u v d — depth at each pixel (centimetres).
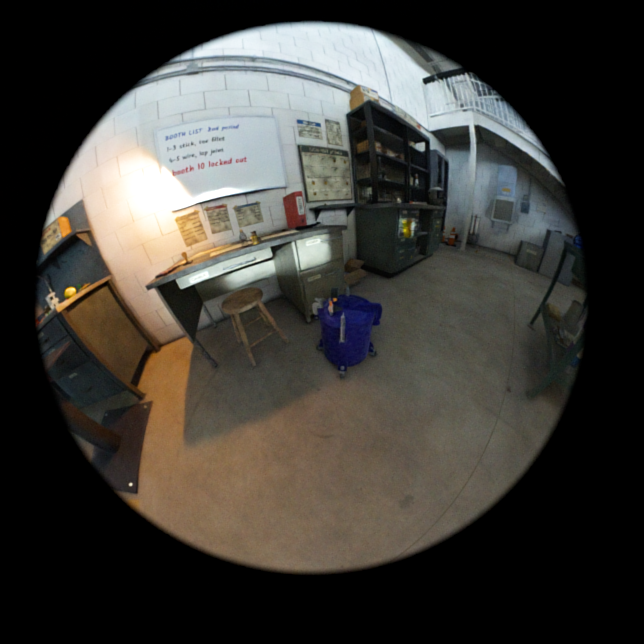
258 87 69.1
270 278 162.7
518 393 39.3
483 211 235.5
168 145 63.7
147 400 69.9
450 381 63.9
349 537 19.1
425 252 210.4
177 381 86.8
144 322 105.7
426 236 198.4
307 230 99.4
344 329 64.9
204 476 38.7
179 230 98.8
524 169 104.1
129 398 68.0
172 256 103.5
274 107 86.2
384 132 120.3
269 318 99.6
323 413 66.4
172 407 68.6
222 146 85.9
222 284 134.3
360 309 72.5
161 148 61.9
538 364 42.6
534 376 39.4
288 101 87.4
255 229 133.6
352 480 38.7
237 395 78.6
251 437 57.7
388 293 152.4
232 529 20.5
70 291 36.8
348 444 51.9
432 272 180.9
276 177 120.3
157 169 68.8
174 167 75.0
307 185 136.3
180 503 24.1
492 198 202.6
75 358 33.7
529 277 125.1
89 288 50.5
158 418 60.4
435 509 19.4
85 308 46.9
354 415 63.0
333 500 32.9
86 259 55.8
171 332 124.5
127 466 27.4
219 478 39.3
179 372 94.1
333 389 77.1
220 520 22.8
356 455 47.3
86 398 38.7
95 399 44.2
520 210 155.3
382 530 19.1
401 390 68.6
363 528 21.4
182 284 64.8
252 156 101.6
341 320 64.6
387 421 57.1
